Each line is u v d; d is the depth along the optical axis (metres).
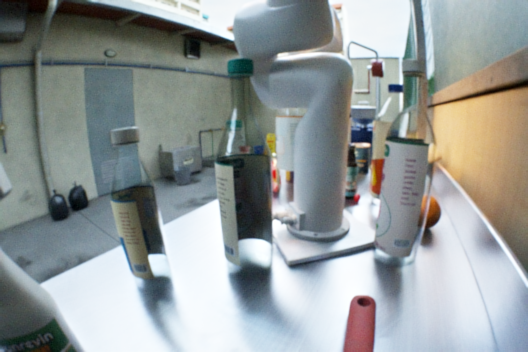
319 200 0.383
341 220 0.411
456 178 0.551
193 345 0.199
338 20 0.435
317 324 0.228
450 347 0.161
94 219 2.397
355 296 0.238
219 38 4.500
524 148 0.211
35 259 1.450
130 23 3.146
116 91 3.239
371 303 0.223
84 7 2.104
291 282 0.304
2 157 1.796
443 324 0.192
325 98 0.336
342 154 0.372
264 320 0.238
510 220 0.237
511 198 0.242
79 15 2.336
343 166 0.380
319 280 0.304
